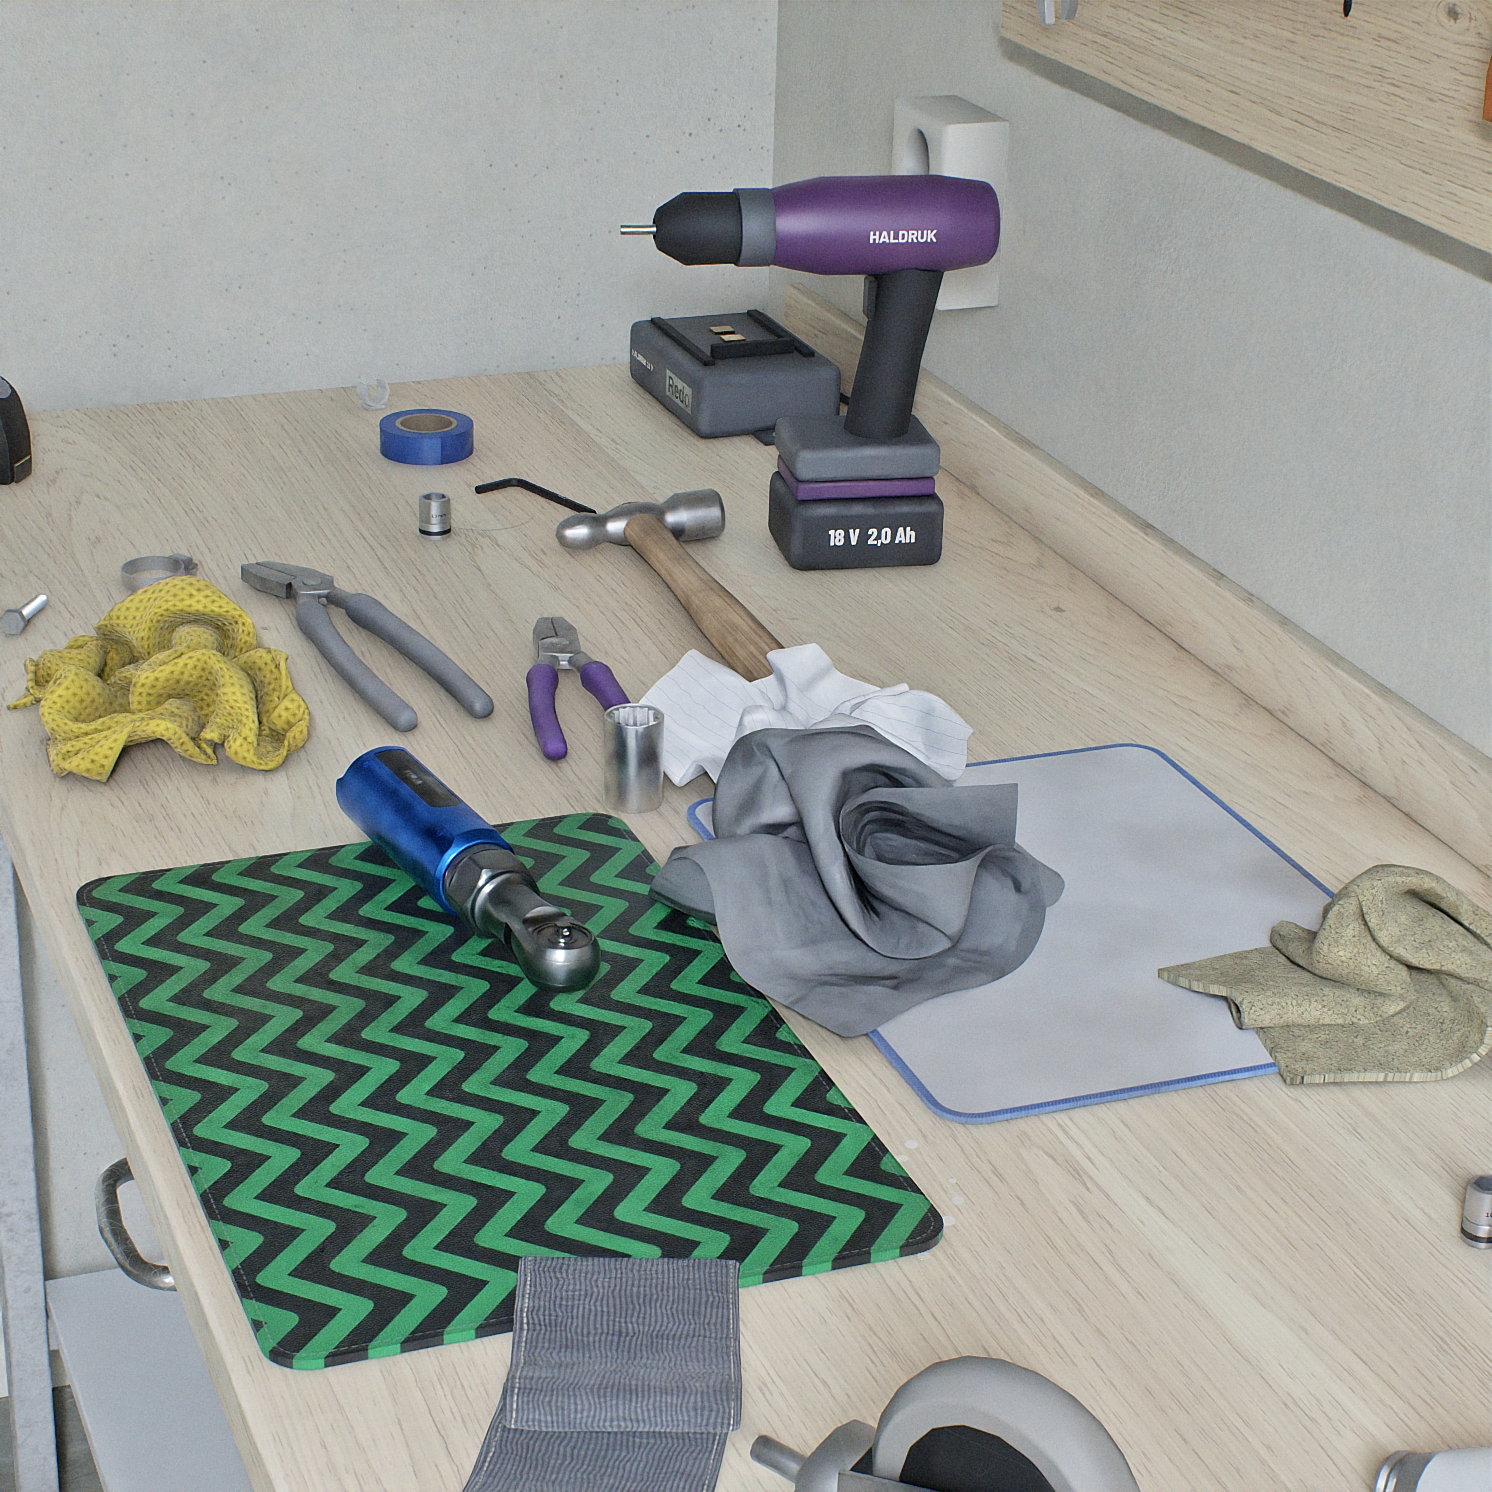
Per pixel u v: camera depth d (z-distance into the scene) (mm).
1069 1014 1367
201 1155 1236
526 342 2297
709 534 1911
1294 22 1554
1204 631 1750
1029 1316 1158
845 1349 1135
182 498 1963
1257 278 1676
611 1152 1247
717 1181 1230
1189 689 1722
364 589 1826
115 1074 1303
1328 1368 1133
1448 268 1507
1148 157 1773
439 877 1412
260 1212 1199
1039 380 1939
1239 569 1733
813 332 2241
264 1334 1125
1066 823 1549
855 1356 1131
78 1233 2454
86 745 1564
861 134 2152
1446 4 1430
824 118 2210
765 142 2304
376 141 2197
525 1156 1243
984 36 1953
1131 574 1825
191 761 1595
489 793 1570
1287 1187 1246
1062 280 1893
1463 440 1512
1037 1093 1303
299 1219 1196
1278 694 1681
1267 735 1666
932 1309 1160
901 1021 1357
